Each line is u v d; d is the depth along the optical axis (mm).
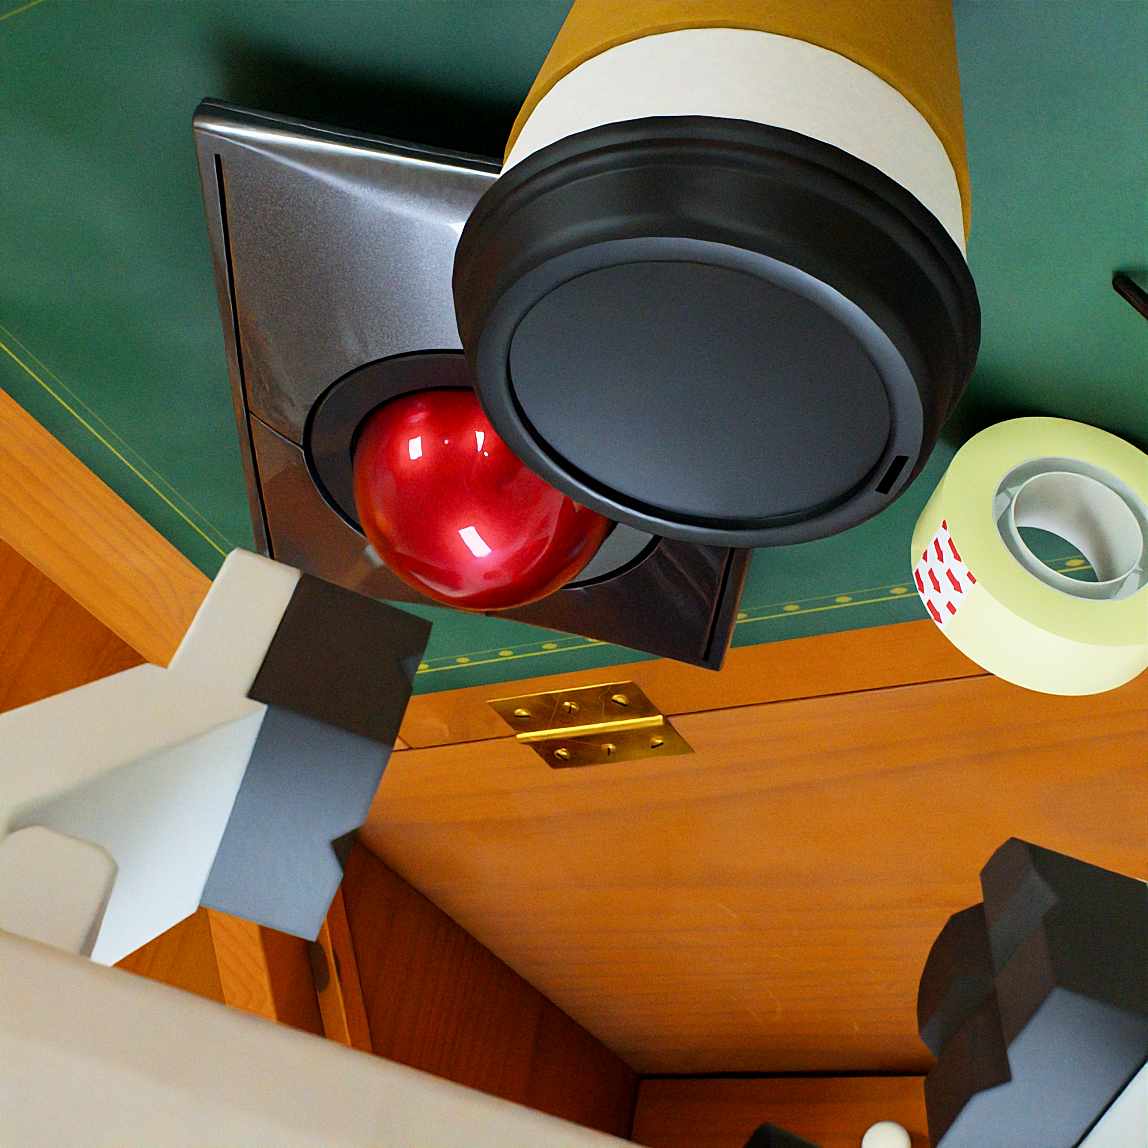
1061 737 454
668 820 533
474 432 330
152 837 102
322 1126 70
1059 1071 113
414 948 604
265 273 327
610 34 212
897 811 502
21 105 340
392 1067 75
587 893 586
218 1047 72
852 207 193
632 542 364
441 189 308
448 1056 611
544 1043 664
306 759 106
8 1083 66
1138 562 338
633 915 594
